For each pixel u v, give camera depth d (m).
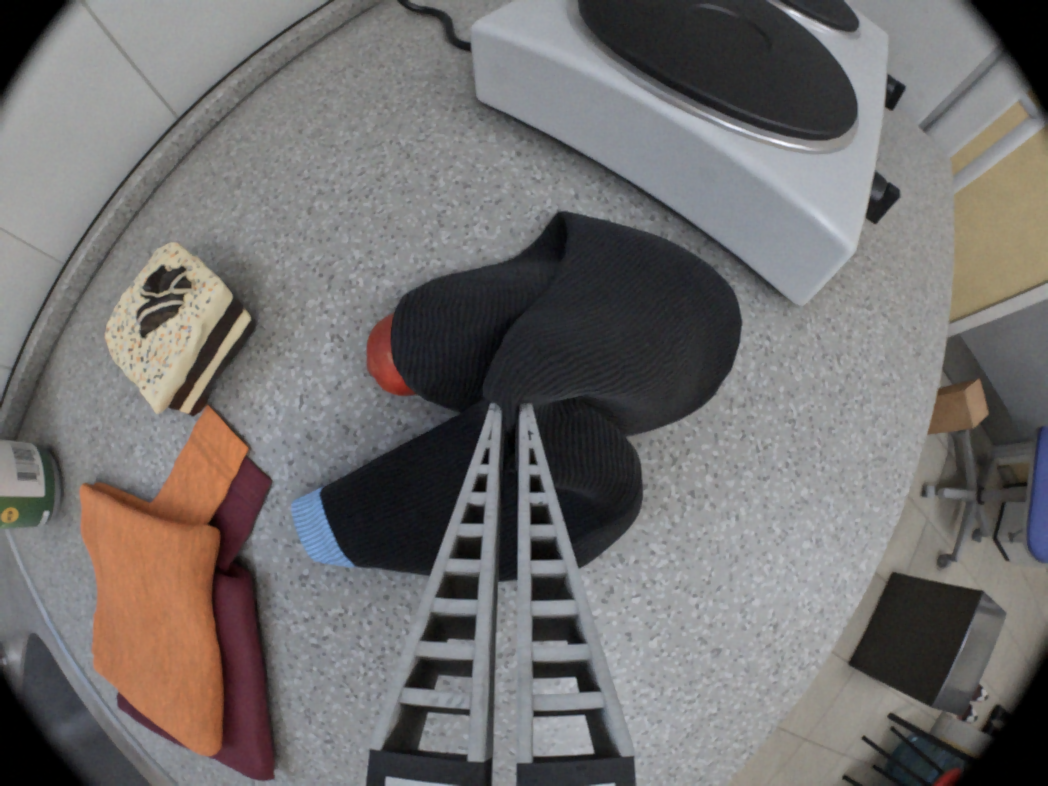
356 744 0.150
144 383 0.147
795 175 0.139
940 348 0.200
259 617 0.163
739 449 0.185
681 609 0.169
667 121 0.150
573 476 0.135
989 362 0.895
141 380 0.147
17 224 0.124
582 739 0.154
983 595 0.567
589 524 0.152
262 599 0.166
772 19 0.157
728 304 0.186
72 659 0.139
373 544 0.157
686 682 0.161
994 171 0.477
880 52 0.181
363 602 0.168
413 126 0.222
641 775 0.148
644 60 0.138
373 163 0.215
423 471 0.174
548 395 0.127
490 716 0.062
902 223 0.221
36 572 0.153
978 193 0.563
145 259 0.204
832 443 0.186
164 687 0.126
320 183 0.213
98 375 0.187
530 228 0.206
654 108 0.148
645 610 0.169
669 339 0.155
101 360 0.189
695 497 0.180
